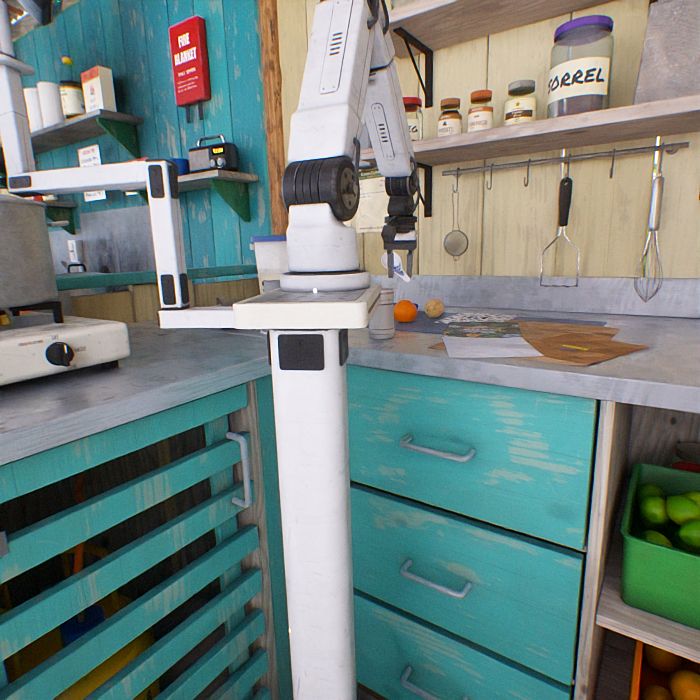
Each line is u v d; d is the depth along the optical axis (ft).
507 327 3.266
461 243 4.211
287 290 2.215
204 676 2.614
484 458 2.574
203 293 4.830
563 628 2.506
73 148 8.236
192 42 5.981
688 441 3.613
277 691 3.286
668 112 2.829
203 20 5.931
